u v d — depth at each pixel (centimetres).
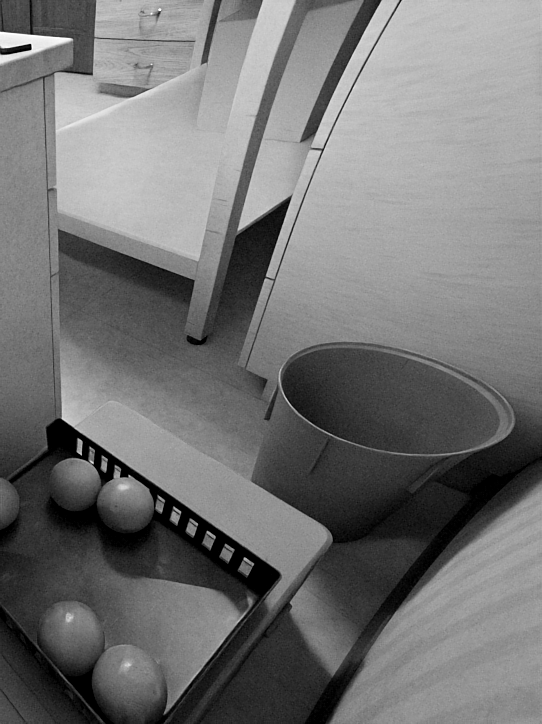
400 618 65.2
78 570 63.7
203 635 56.9
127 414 82.7
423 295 79.5
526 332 75.6
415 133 72.1
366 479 72.1
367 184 77.2
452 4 67.6
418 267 78.1
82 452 74.5
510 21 66.1
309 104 145.2
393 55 70.9
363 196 78.2
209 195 134.0
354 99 74.3
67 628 51.8
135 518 62.1
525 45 66.1
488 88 68.0
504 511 67.5
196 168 147.4
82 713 52.3
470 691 35.0
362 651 68.3
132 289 148.1
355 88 73.8
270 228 164.7
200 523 61.3
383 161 75.0
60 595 61.7
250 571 58.6
